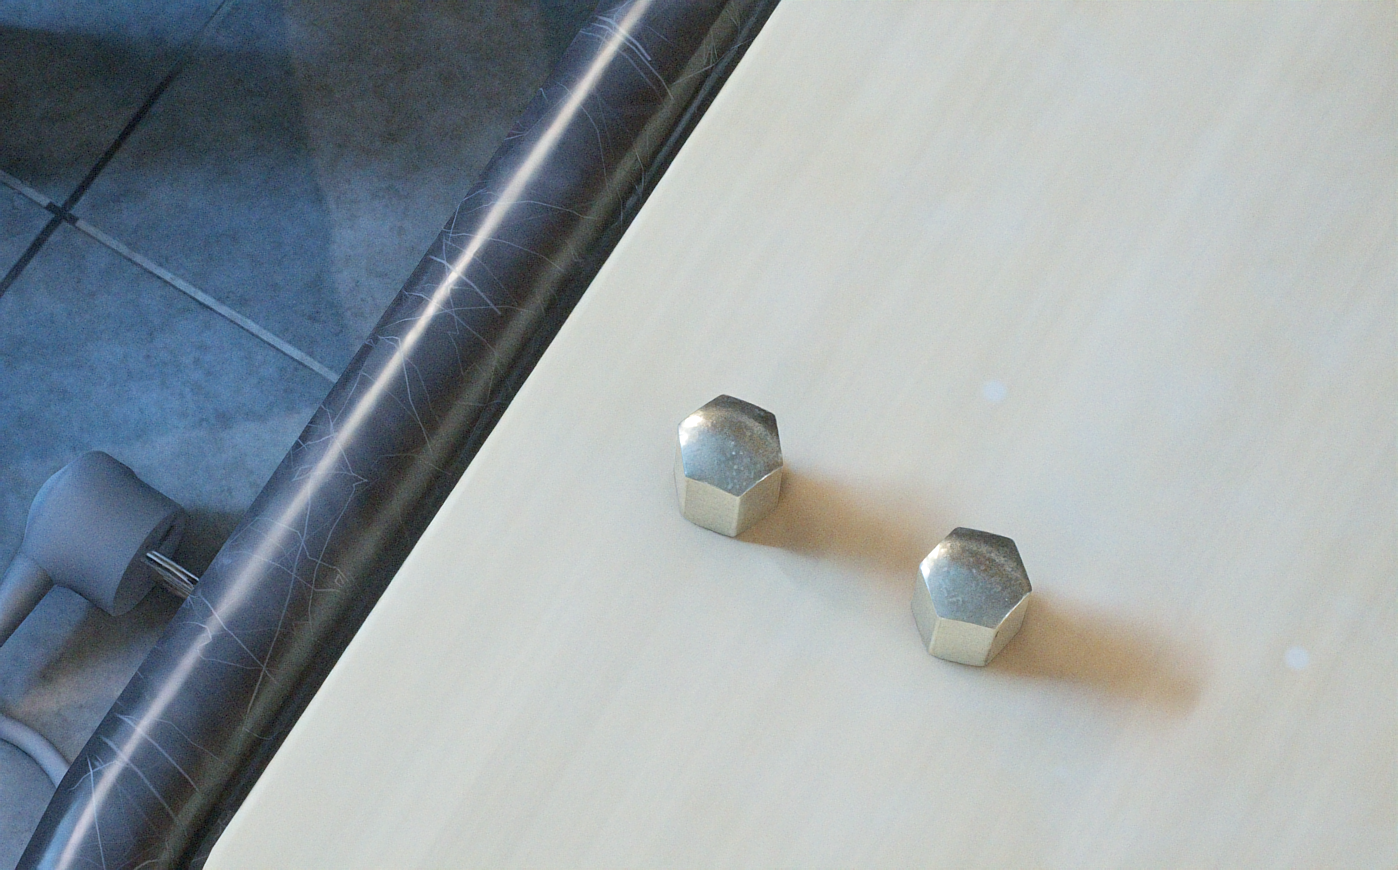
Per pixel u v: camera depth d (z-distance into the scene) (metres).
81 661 1.183
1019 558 0.540
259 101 1.259
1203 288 0.573
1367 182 0.581
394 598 0.550
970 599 0.536
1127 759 0.545
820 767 0.543
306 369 1.223
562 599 0.551
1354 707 0.549
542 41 1.271
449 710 0.544
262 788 0.539
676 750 0.543
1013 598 0.537
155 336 1.226
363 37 1.269
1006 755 0.544
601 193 0.580
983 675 0.549
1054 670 0.549
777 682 0.547
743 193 0.576
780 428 0.562
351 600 0.556
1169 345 0.569
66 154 1.249
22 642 1.185
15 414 1.214
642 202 0.588
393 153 1.253
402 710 0.544
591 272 0.582
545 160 0.579
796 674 0.548
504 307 0.570
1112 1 0.591
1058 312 0.571
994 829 0.540
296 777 0.539
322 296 1.233
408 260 1.239
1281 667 0.551
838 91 0.583
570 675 0.547
